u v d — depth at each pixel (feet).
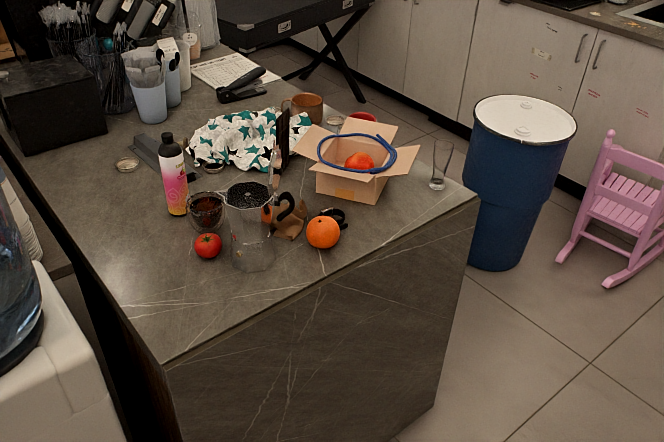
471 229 4.898
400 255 4.344
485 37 10.134
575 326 7.606
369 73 12.924
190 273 3.913
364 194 4.564
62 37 5.543
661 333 7.548
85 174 4.842
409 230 4.352
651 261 8.659
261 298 3.742
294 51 15.023
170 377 3.342
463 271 5.228
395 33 11.805
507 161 7.147
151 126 5.532
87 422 3.370
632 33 8.060
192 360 3.393
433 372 6.032
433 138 11.534
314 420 4.816
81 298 4.241
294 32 9.931
